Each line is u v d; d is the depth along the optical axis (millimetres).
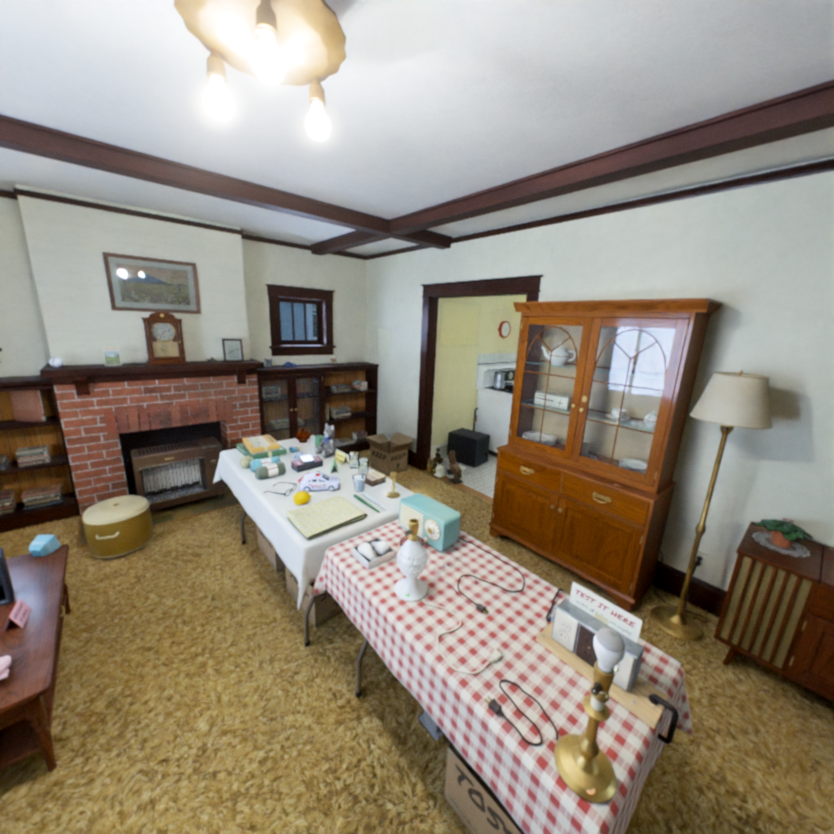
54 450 3122
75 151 1825
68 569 2479
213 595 2307
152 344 3110
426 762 1468
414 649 1159
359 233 3442
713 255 2089
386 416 4829
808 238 1806
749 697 1788
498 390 4890
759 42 1074
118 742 1491
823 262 1779
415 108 1472
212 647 1944
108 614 2122
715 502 2231
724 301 2078
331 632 2062
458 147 1779
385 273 4447
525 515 2786
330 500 1975
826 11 964
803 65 1156
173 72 1314
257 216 3132
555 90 1326
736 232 2003
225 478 2655
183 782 1372
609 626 1076
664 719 1005
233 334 3673
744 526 2140
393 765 1458
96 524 2483
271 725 1576
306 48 900
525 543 2808
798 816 1353
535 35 1082
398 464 4265
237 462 2530
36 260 2697
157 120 1645
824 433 1849
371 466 4417
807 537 1945
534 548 2750
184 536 2895
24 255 2803
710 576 2300
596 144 1696
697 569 2349
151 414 3196
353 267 4629
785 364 1924
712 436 2200
